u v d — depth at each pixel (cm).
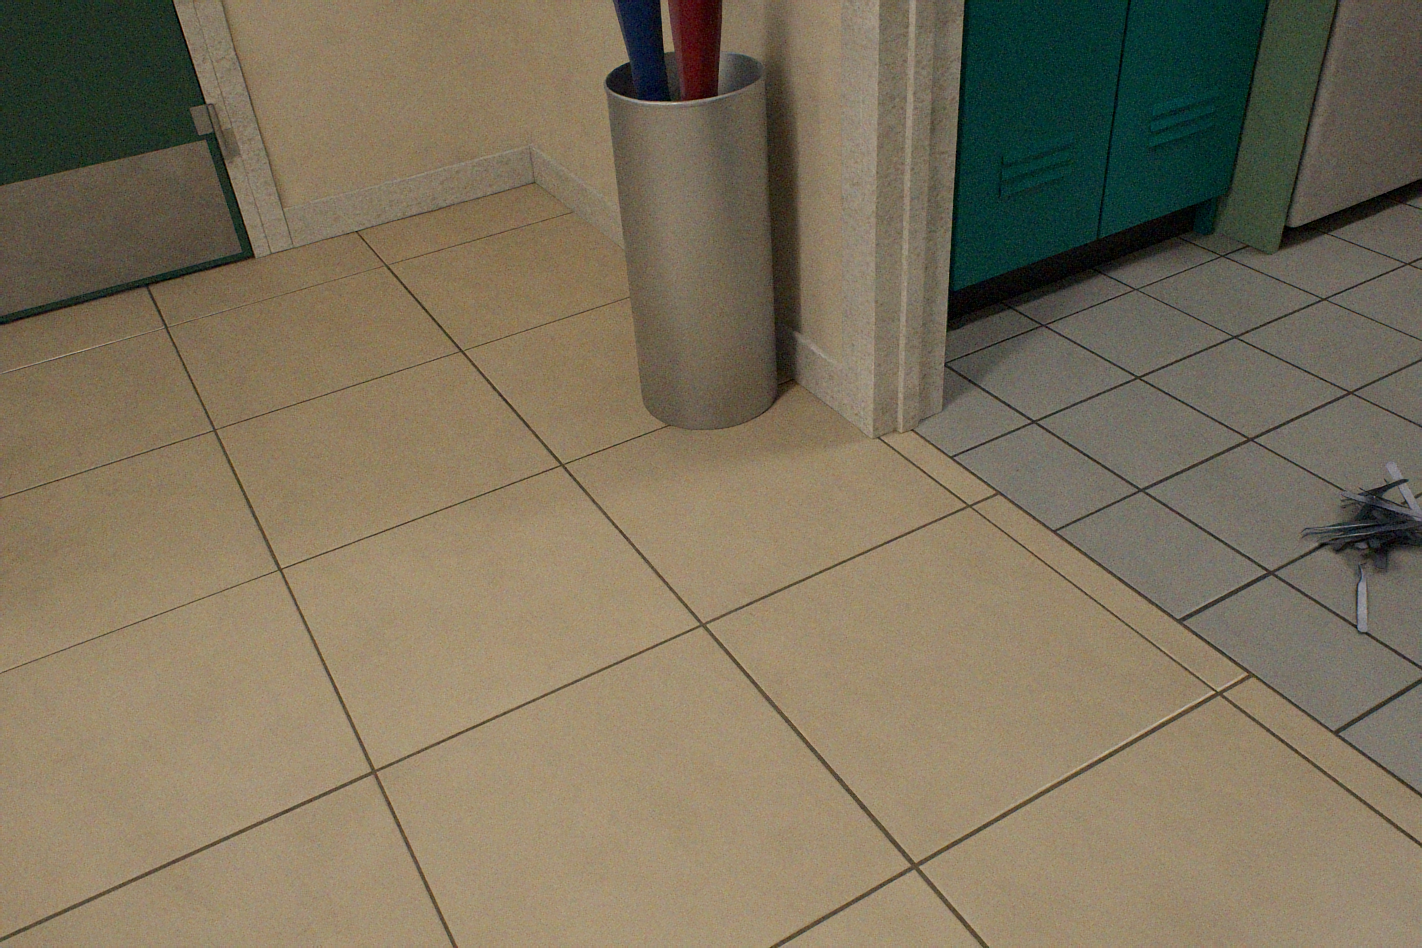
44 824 125.5
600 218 231.9
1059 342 189.3
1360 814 115.5
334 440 180.8
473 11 234.6
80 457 181.8
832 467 166.6
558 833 119.9
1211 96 194.4
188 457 179.8
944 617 140.9
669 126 149.8
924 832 117.0
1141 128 190.4
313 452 178.6
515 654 140.9
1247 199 207.8
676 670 136.9
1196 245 212.9
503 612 147.0
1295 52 190.9
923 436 171.3
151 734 134.7
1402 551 144.9
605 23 203.0
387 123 236.6
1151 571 145.0
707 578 149.4
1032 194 185.4
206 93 216.9
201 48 213.0
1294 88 193.1
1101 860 113.2
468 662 140.4
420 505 166.0
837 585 146.7
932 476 163.5
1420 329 184.9
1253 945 105.4
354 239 239.7
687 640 140.8
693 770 125.1
